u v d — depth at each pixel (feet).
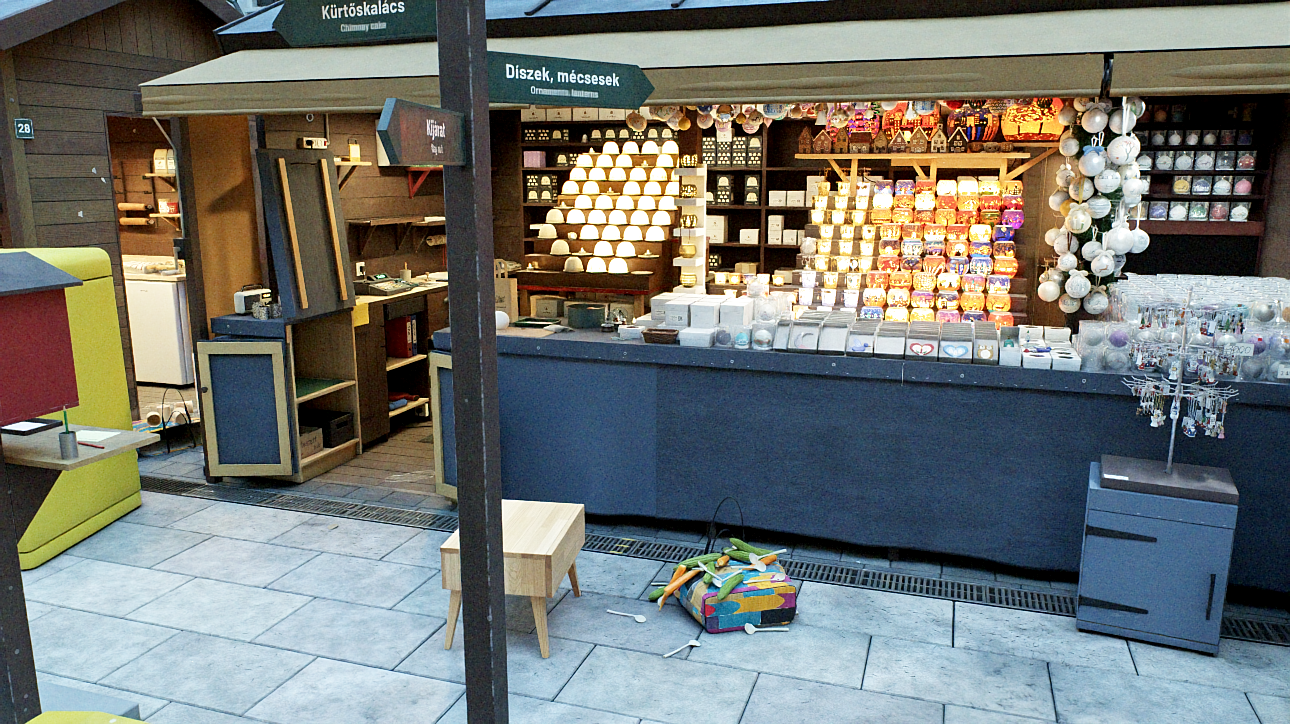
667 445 14.081
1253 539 11.788
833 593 12.385
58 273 8.489
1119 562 10.989
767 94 11.620
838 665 10.589
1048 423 12.295
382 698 9.927
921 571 13.078
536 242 17.626
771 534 14.386
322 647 10.983
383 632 11.338
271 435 16.164
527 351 14.472
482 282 6.918
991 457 12.626
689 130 16.268
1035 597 12.274
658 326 14.308
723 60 12.187
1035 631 11.367
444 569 10.730
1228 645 11.037
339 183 19.449
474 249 6.819
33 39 17.383
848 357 12.926
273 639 11.169
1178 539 10.671
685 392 13.827
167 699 9.925
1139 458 12.028
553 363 14.423
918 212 16.480
